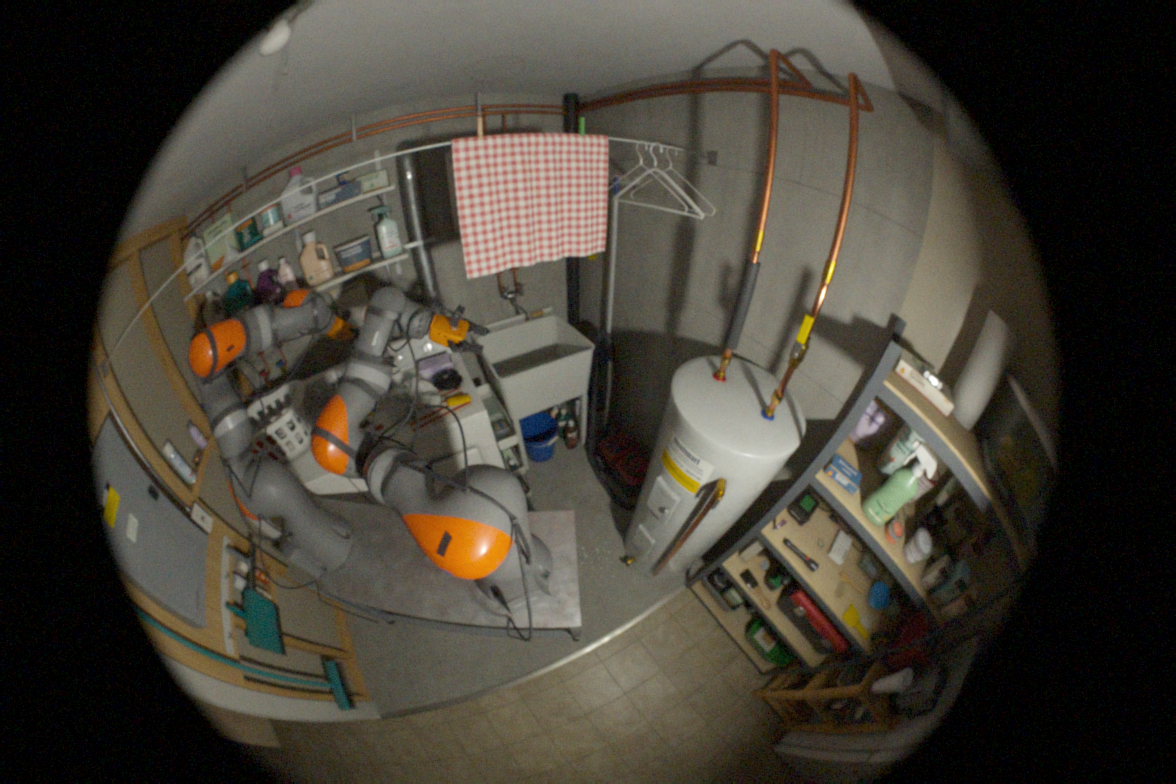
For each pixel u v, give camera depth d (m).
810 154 0.485
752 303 0.949
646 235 1.275
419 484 0.517
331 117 0.550
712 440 0.718
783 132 0.509
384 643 1.096
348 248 0.940
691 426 0.761
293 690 0.407
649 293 1.434
